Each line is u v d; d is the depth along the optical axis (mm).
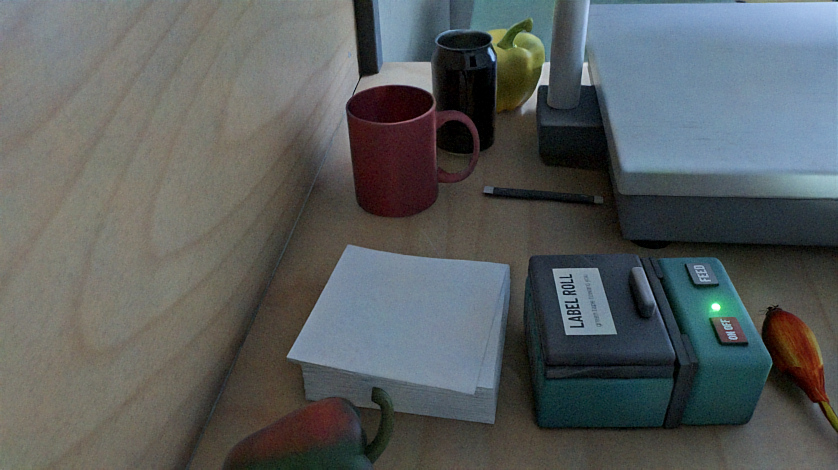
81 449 313
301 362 437
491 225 612
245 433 441
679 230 548
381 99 640
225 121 464
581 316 416
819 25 716
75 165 302
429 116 587
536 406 432
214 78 444
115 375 339
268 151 551
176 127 394
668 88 612
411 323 461
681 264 457
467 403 430
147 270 367
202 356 440
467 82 654
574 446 421
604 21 757
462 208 636
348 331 456
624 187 517
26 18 268
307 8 646
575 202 635
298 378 477
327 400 370
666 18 755
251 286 523
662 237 554
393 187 608
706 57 663
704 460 409
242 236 502
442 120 608
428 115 585
